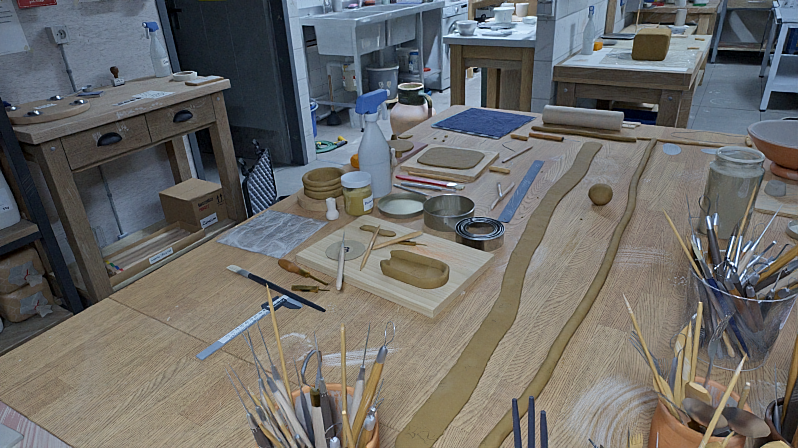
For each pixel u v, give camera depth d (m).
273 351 0.821
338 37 4.230
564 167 1.438
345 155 3.965
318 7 4.526
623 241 1.070
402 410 0.703
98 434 0.692
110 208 2.627
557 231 1.120
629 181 1.334
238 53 3.584
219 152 2.582
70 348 0.851
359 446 0.524
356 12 4.599
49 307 2.056
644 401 0.697
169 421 0.706
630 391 0.714
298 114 3.645
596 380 0.735
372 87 5.009
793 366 0.541
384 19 4.351
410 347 0.814
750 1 5.729
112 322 0.908
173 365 0.804
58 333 0.888
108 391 0.761
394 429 0.678
